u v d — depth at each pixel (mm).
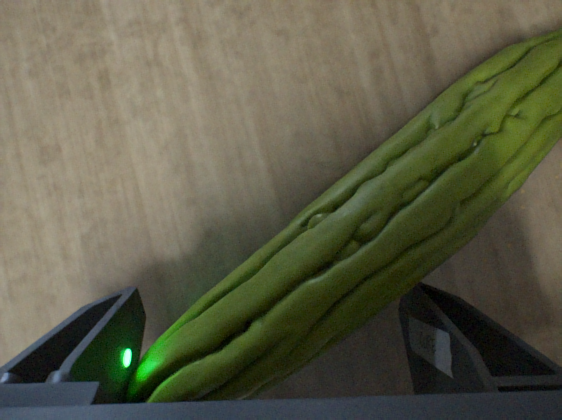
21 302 139
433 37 134
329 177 134
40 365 97
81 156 141
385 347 130
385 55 135
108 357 97
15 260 140
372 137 134
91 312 106
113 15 143
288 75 137
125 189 139
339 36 137
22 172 142
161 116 140
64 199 140
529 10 133
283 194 135
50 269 139
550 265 128
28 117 143
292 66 137
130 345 112
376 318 131
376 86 135
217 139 138
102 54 142
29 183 142
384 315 131
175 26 141
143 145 139
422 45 135
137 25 142
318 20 137
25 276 140
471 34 134
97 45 142
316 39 137
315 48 137
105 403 59
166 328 136
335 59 136
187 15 141
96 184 140
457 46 134
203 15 140
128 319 111
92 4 143
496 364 102
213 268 136
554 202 129
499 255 129
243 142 137
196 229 137
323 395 131
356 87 135
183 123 139
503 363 100
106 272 138
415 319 112
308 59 137
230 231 136
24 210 141
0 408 50
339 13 137
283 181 135
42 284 139
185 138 139
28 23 145
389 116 134
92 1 143
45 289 139
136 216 138
